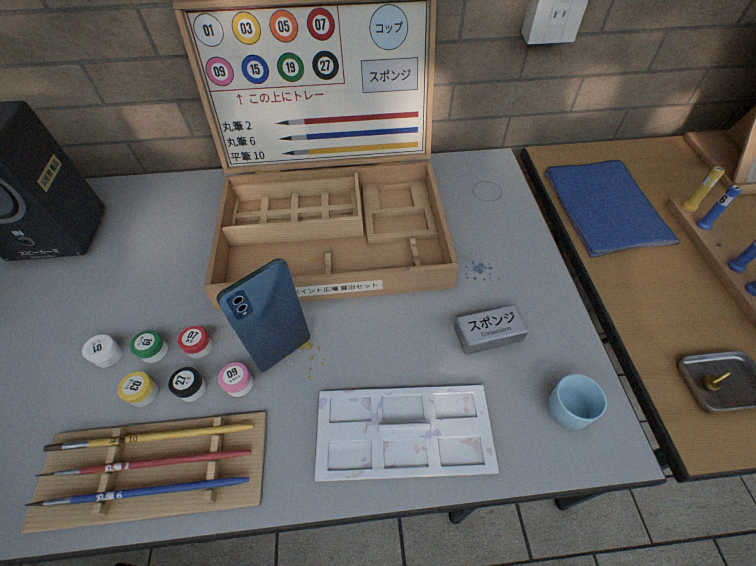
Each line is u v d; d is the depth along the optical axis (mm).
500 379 510
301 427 476
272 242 635
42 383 510
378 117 641
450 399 492
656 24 656
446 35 636
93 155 736
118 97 658
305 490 438
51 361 527
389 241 636
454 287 593
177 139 728
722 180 722
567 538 1009
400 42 578
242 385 481
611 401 493
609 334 561
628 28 657
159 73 636
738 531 1017
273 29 552
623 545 1000
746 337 543
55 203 570
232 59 570
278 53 571
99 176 772
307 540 1009
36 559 405
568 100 749
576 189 698
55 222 569
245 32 551
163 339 545
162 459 436
